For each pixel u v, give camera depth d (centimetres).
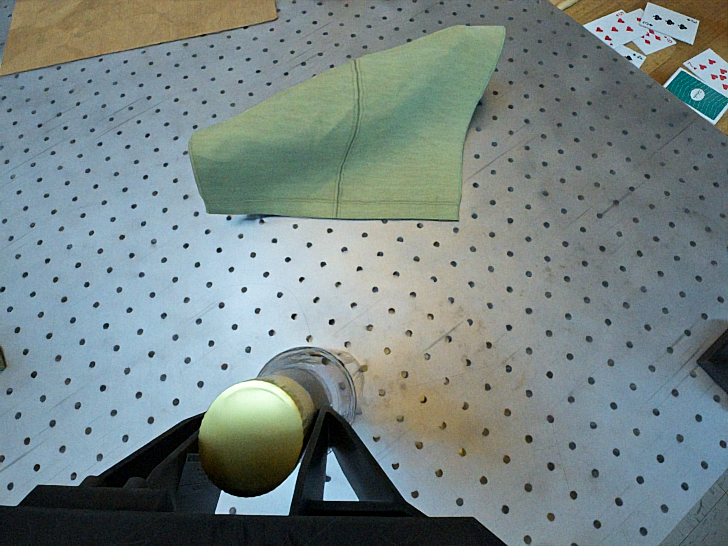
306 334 27.2
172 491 7.5
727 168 30.7
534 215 29.8
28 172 33.0
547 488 23.3
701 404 24.6
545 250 28.8
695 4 48.9
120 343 27.4
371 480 8.4
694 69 44.8
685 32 46.8
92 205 31.6
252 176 25.5
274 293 28.3
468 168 31.5
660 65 45.3
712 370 24.5
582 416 24.7
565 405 24.9
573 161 31.4
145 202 31.5
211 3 39.6
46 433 25.4
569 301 27.3
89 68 37.2
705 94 41.8
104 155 33.3
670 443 23.9
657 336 26.2
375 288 29.1
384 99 25.3
